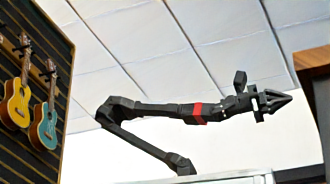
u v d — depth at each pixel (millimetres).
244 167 4663
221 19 4070
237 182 1188
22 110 2599
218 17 4052
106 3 3941
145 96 4968
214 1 3907
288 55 4427
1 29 2744
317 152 4467
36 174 2783
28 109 2834
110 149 5309
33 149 2804
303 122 4650
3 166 2548
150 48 4380
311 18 4037
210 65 4562
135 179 5031
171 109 1588
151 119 5293
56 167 2970
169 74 4681
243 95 1558
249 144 4752
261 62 4514
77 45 4358
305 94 852
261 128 4782
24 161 2712
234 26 4135
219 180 1208
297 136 4609
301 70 798
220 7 3959
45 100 3002
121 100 1617
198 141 4968
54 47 3200
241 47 4351
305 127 4620
